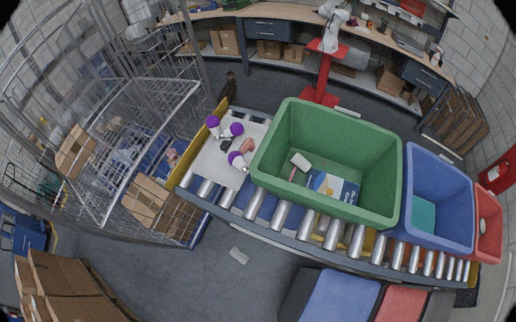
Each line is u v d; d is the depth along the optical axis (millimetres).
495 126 653
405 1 782
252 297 1094
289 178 622
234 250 1251
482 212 335
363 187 565
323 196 376
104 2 1499
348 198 558
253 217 595
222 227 1357
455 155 1388
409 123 1682
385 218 335
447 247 266
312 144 630
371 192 492
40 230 1131
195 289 1136
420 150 403
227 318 1021
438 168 398
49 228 1330
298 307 615
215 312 1046
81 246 1289
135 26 2126
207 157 704
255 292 1111
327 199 372
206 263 1232
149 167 1454
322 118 517
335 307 474
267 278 1155
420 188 509
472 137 1055
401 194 381
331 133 548
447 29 716
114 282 1131
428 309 358
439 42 925
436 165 397
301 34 2004
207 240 1316
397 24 1177
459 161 1362
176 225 959
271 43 1813
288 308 790
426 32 987
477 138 971
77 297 638
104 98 818
